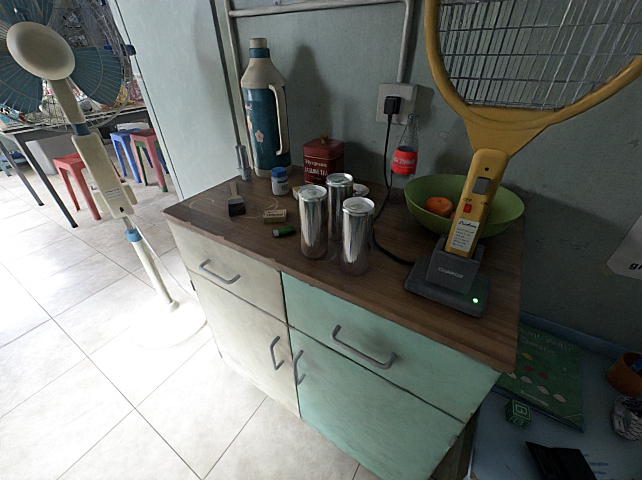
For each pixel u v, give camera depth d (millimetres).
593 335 691
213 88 1015
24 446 949
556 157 565
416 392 496
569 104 273
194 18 906
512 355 360
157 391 1093
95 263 1759
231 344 943
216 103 1045
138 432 977
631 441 545
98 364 1192
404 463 670
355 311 475
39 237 2019
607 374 646
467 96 595
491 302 434
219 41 907
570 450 532
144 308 1400
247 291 668
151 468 892
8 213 2331
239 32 819
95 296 1523
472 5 521
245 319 763
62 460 915
